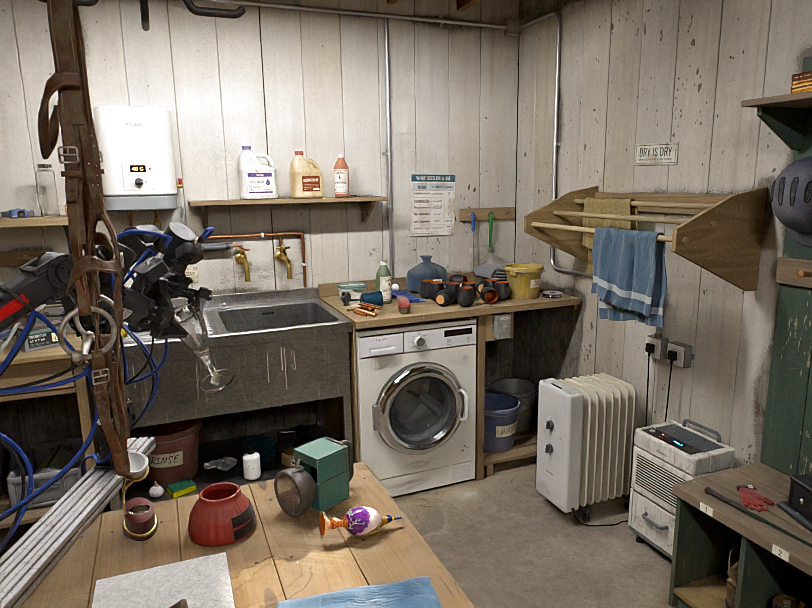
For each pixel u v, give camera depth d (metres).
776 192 1.860
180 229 1.328
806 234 1.896
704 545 2.174
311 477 1.318
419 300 3.044
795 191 1.800
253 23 2.894
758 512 1.908
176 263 1.299
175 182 2.696
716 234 2.073
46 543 1.176
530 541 2.574
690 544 2.144
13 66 2.564
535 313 3.539
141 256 1.300
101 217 0.827
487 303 3.011
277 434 3.108
